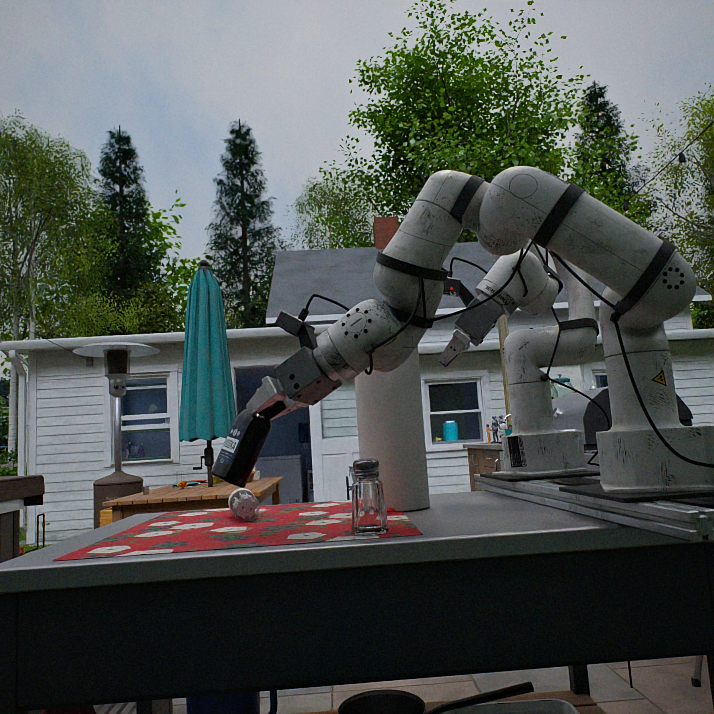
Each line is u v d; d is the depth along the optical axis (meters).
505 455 1.167
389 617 0.712
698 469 0.716
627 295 0.700
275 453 10.547
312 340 0.862
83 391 7.533
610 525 0.732
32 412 7.463
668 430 0.731
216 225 20.139
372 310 0.806
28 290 15.877
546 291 1.025
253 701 1.018
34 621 0.696
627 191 21.795
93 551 0.771
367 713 1.084
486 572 0.724
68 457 7.420
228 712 0.985
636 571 0.731
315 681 0.700
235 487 4.304
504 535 0.722
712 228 22.133
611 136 23.695
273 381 0.830
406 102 21.254
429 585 0.719
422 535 0.740
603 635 0.720
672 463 0.726
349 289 11.666
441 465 7.592
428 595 0.718
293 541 0.751
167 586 0.707
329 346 0.814
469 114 20.295
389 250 0.820
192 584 0.708
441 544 0.716
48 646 0.693
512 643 0.714
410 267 0.798
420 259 0.807
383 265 0.814
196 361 4.559
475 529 0.761
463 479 7.583
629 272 0.690
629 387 0.774
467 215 0.826
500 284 1.012
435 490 7.551
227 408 4.550
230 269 20.977
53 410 7.489
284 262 13.183
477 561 0.725
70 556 0.743
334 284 11.924
